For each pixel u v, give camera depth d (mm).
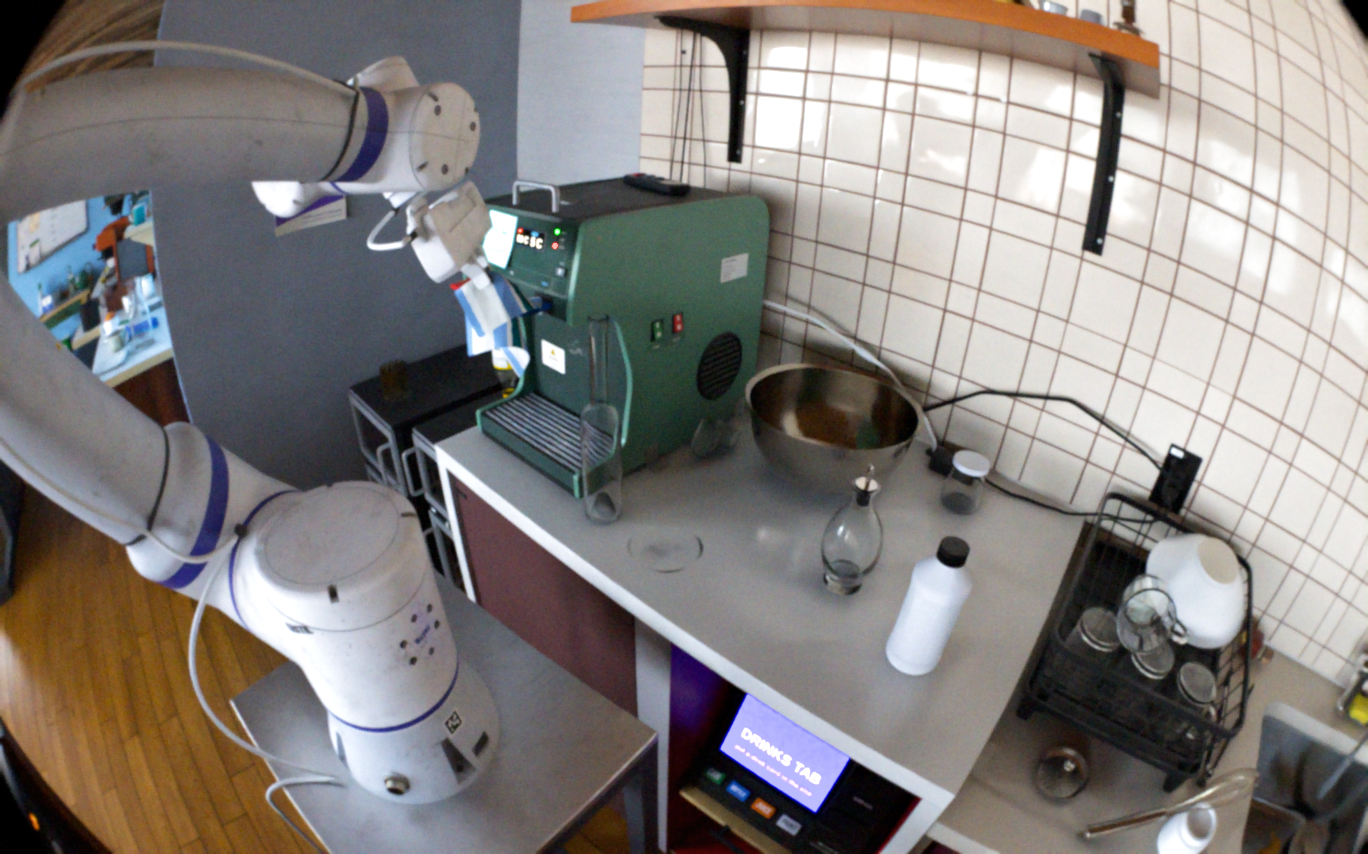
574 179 1556
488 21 1383
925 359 1114
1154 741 590
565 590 953
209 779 1156
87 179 172
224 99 253
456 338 1779
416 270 1583
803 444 896
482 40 1402
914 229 1029
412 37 1243
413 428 1360
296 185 466
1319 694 592
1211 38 506
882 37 905
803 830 926
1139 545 928
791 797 957
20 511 1743
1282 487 687
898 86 931
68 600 1466
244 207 1108
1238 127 552
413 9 1198
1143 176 717
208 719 1338
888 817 986
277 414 1391
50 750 786
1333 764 475
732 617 777
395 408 1432
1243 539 768
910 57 891
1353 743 434
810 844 877
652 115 1301
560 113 1497
